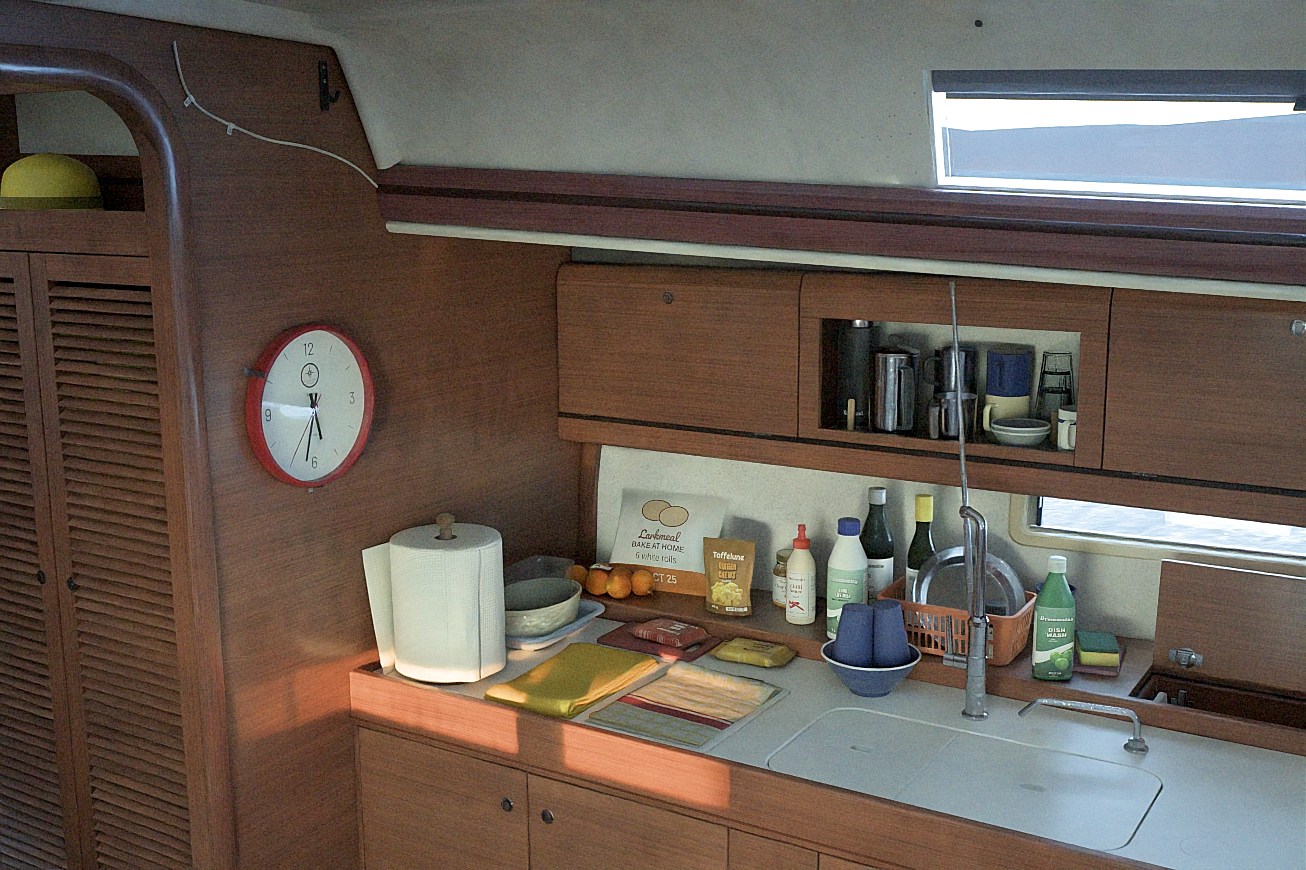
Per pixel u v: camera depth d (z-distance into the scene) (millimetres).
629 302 2853
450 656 2464
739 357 2738
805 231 2080
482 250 2733
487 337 2771
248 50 2199
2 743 2661
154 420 2295
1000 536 2722
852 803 2007
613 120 2201
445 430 2688
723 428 2783
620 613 2835
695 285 2765
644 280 2829
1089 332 2372
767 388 2716
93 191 2603
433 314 2628
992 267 1970
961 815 1990
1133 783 2087
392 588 2506
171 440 2161
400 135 2430
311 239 2348
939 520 2769
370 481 2524
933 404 2555
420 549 2444
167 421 2159
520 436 2892
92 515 2404
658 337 2829
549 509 3004
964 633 2565
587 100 2203
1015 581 2595
